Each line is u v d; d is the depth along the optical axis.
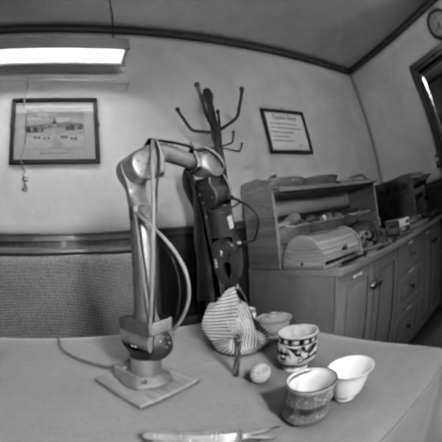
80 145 1.603
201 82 1.803
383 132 1.689
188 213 1.540
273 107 1.806
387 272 0.800
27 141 1.588
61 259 1.287
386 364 0.205
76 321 1.159
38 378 0.514
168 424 0.312
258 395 0.328
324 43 1.769
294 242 1.089
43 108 1.653
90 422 0.342
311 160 1.711
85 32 1.850
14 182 1.523
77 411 0.379
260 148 1.697
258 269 1.340
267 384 0.354
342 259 0.898
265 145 1.707
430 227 0.893
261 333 0.578
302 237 1.038
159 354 0.439
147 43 1.862
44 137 1.602
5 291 1.189
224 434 0.227
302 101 1.859
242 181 1.619
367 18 1.320
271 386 0.342
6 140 1.588
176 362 0.557
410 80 1.258
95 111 1.657
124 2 1.632
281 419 0.234
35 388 0.466
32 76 1.719
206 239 1.211
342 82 2.007
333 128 1.823
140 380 0.445
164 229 1.466
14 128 1.594
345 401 0.190
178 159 0.637
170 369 0.507
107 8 1.685
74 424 0.337
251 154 1.678
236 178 1.622
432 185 1.068
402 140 1.448
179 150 0.642
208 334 0.619
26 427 0.322
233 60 1.894
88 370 0.559
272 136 1.726
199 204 1.242
